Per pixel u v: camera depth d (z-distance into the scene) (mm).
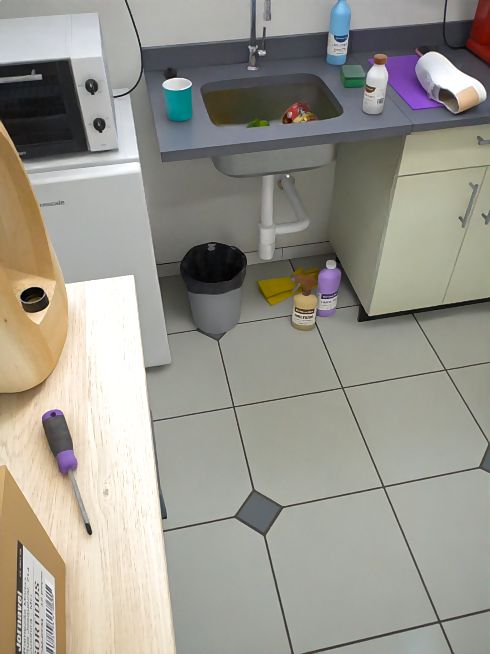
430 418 1945
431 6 1892
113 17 1721
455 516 1698
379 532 1666
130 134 1623
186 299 2372
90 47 1393
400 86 1731
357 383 2053
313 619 1502
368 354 2150
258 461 1834
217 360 2136
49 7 1668
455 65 1848
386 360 2129
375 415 1956
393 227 1858
